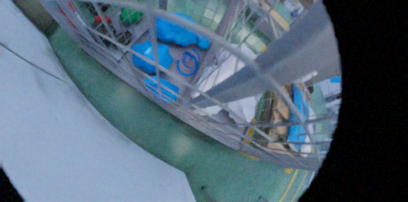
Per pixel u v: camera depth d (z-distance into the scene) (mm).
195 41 629
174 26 552
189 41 600
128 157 336
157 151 497
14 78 104
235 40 750
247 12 961
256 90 65
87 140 259
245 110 396
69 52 738
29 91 158
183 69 616
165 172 365
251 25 855
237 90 84
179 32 564
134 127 542
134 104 586
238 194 330
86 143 241
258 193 279
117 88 618
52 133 153
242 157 446
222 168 437
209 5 928
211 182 408
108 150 295
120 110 574
